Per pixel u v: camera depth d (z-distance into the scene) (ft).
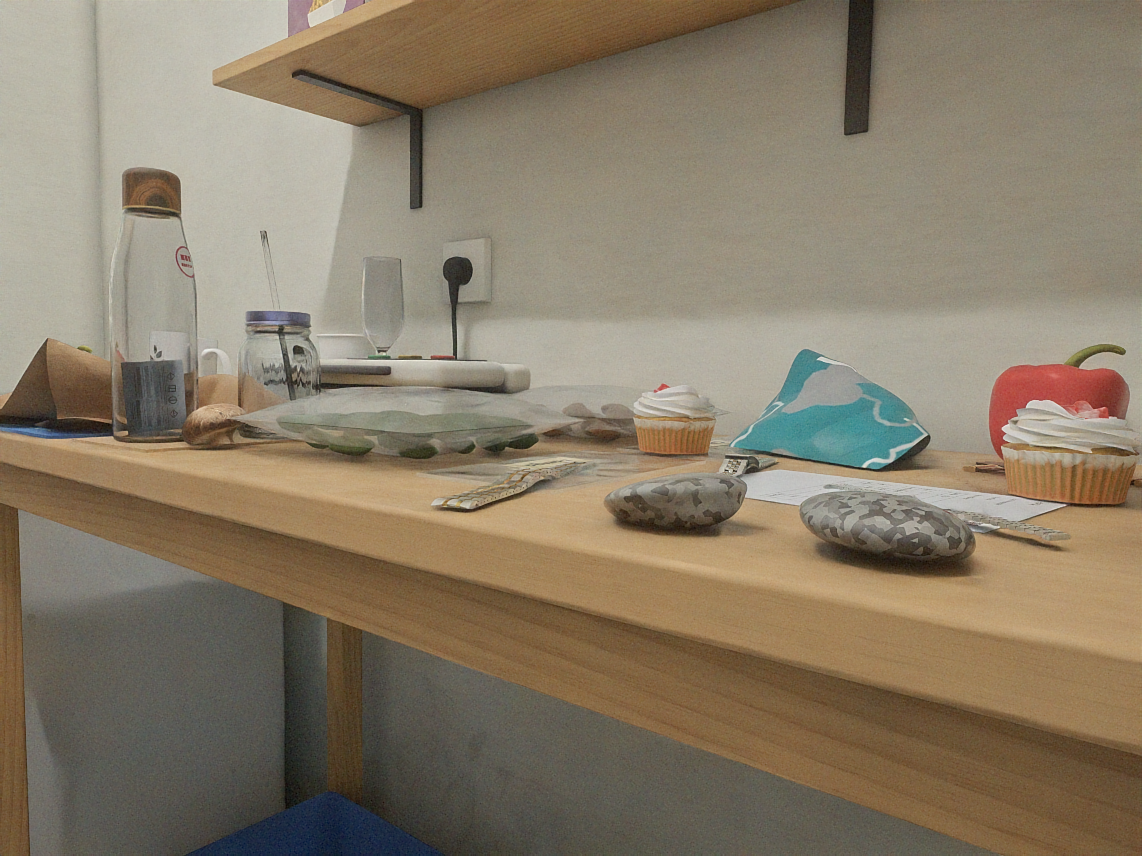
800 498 1.438
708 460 2.047
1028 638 0.726
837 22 2.631
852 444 1.972
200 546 1.913
